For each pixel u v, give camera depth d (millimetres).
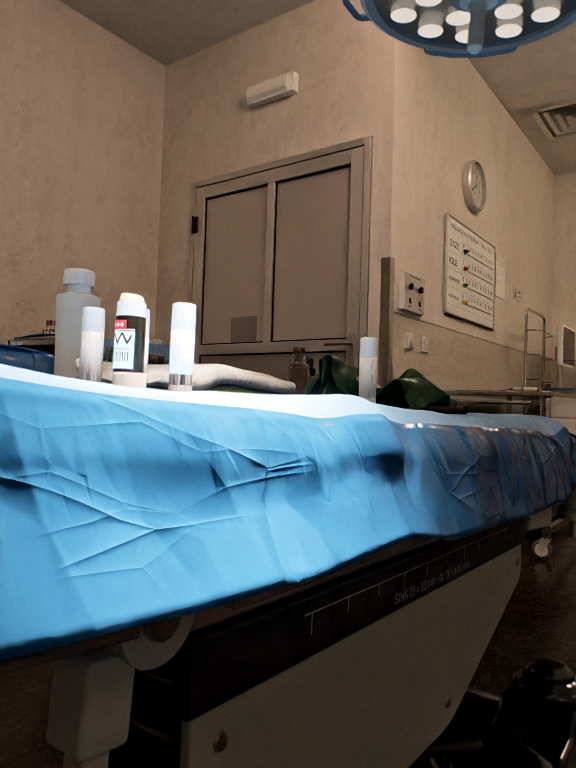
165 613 272
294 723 412
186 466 311
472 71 3982
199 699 332
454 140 3729
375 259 3086
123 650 295
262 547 340
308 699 426
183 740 335
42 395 258
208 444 324
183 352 518
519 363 4870
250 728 375
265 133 3557
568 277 5676
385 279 3044
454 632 649
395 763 536
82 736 282
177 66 4037
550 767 814
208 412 335
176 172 3992
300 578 352
